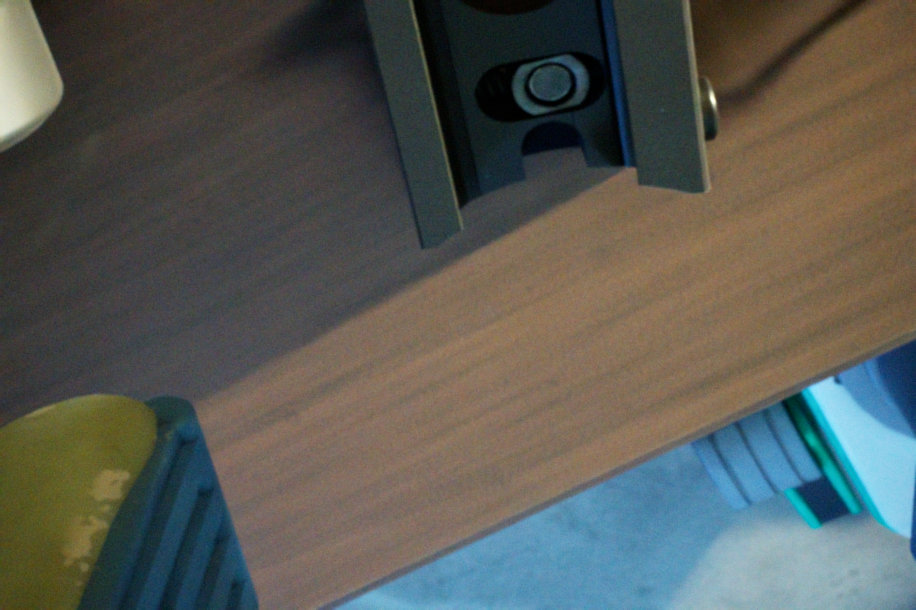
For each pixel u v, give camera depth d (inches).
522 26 8.24
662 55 8.11
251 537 10.68
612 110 8.56
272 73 8.84
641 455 10.53
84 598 3.51
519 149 8.63
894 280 9.90
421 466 10.45
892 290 9.94
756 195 9.50
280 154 9.12
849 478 56.29
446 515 10.70
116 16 8.60
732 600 59.15
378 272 9.60
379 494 10.55
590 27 8.27
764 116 9.21
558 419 10.32
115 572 3.57
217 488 4.19
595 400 10.25
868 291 9.94
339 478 10.45
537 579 57.90
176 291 9.57
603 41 8.34
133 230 9.32
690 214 9.53
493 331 9.90
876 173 9.47
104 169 9.09
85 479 3.77
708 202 9.50
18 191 9.13
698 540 57.41
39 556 3.59
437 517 10.70
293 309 9.70
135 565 3.65
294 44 8.73
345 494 10.53
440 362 10.00
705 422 10.42
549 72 8.43
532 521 56.36
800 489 41.13
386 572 10.94
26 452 3.89
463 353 9.97
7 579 3.55
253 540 10.69
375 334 9.85
